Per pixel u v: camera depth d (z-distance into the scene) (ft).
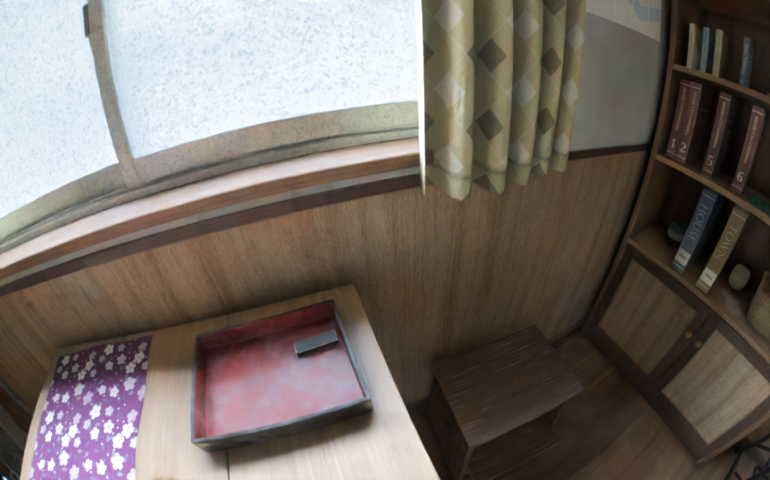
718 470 1.513
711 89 1.959
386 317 2.209
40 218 1.120
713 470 1.559
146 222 1.164
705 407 1.862
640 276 2.862
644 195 2.640
